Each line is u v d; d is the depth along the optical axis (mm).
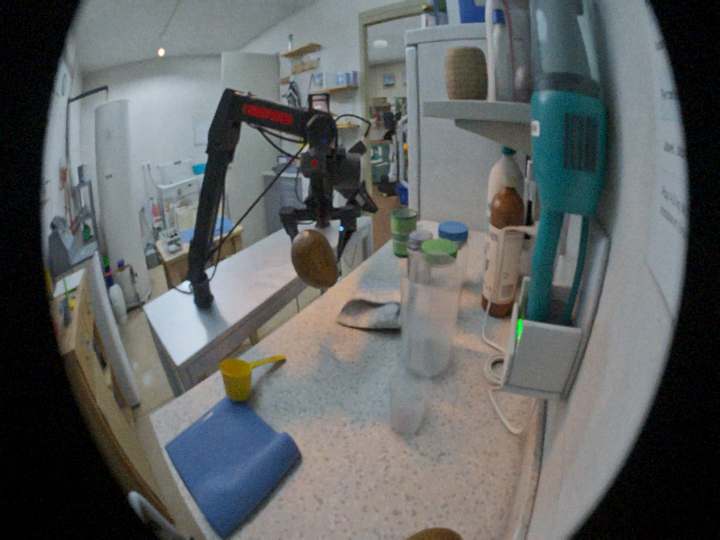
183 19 2126
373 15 2335
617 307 112
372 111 6943
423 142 1114
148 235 3005
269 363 454
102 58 1630
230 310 595
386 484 254
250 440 291
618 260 124
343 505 228
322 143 543
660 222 57
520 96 381
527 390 208
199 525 143
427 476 257
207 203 548
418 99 1105
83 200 1829
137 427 809
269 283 726
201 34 2735
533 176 214
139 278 1955
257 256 888
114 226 1658
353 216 511
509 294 517
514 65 500
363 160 2704
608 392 90
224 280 727
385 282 717
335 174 562
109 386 532
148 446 750
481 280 688
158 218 2814
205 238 564
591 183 154
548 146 181
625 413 54
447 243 580
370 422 347
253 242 3198
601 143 145
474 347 467
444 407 357
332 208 530
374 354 484
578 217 269
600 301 152
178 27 2245
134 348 1404
